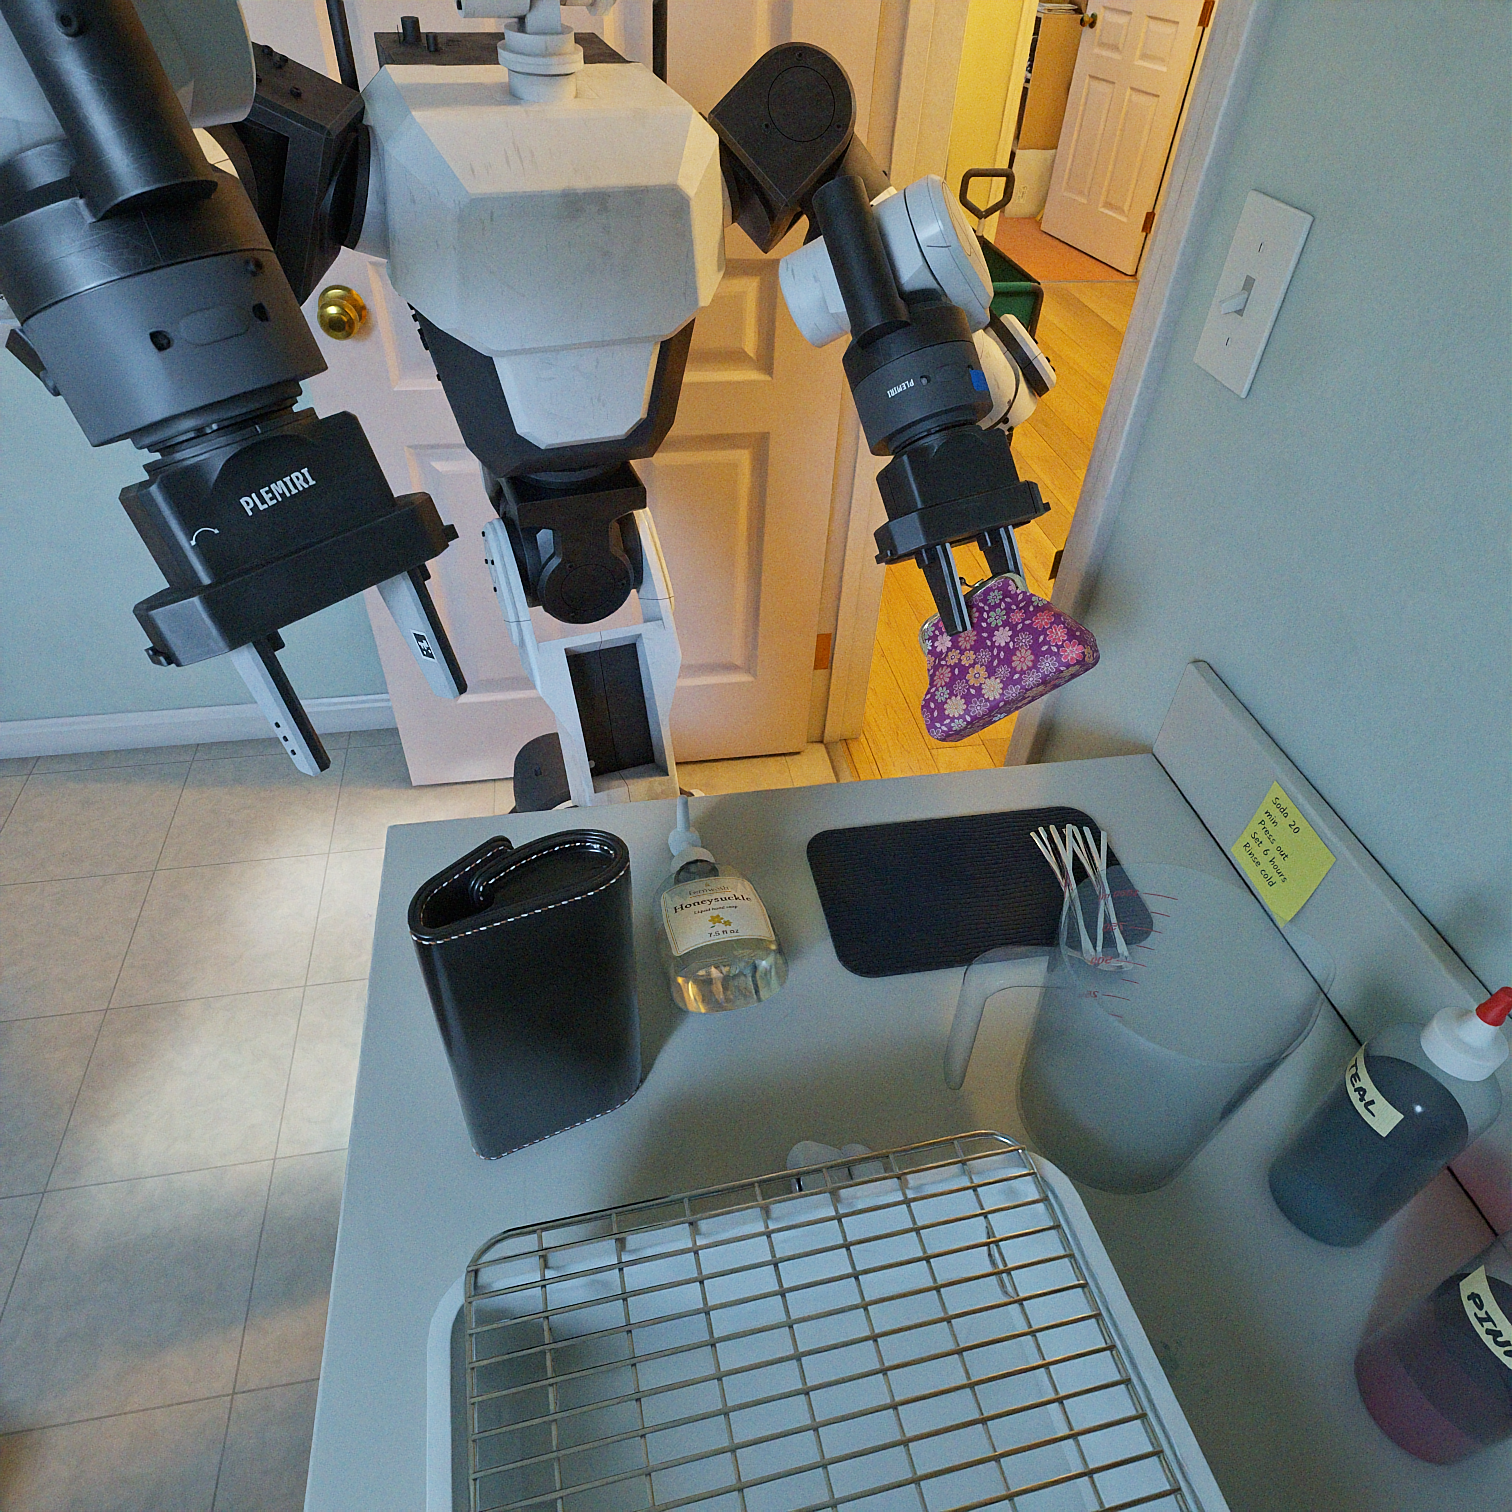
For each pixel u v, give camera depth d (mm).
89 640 1919
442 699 1892
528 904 425
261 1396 1230
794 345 1564
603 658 1078
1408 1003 574
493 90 763
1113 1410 424
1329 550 627
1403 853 591
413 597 421
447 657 438
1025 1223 482
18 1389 1225
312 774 410
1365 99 569
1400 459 567
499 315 786
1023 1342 479
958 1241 496
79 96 287
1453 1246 526
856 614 1982
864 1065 590
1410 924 571
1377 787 606
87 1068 1544
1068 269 4927
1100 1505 371
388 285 1412
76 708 2012
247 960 1704
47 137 311
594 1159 541
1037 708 1017
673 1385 392
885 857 711
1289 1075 597
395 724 2163
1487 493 516
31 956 1692
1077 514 914
